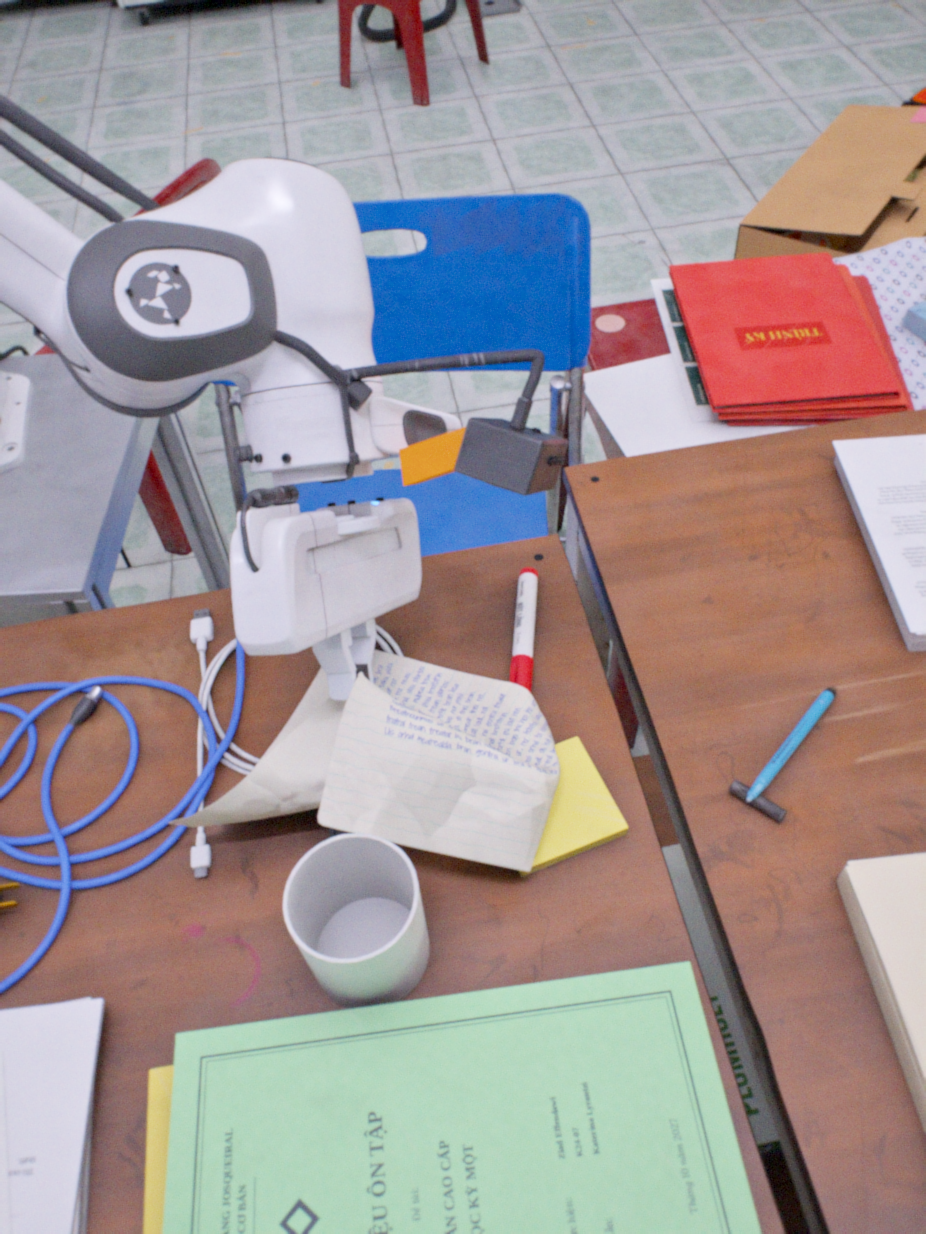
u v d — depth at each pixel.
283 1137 0.523
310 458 0.574
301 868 0.560
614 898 0.623
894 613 0.752
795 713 0.702
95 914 0.636
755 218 1.823
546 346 1.154
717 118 2.877
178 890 0.643
